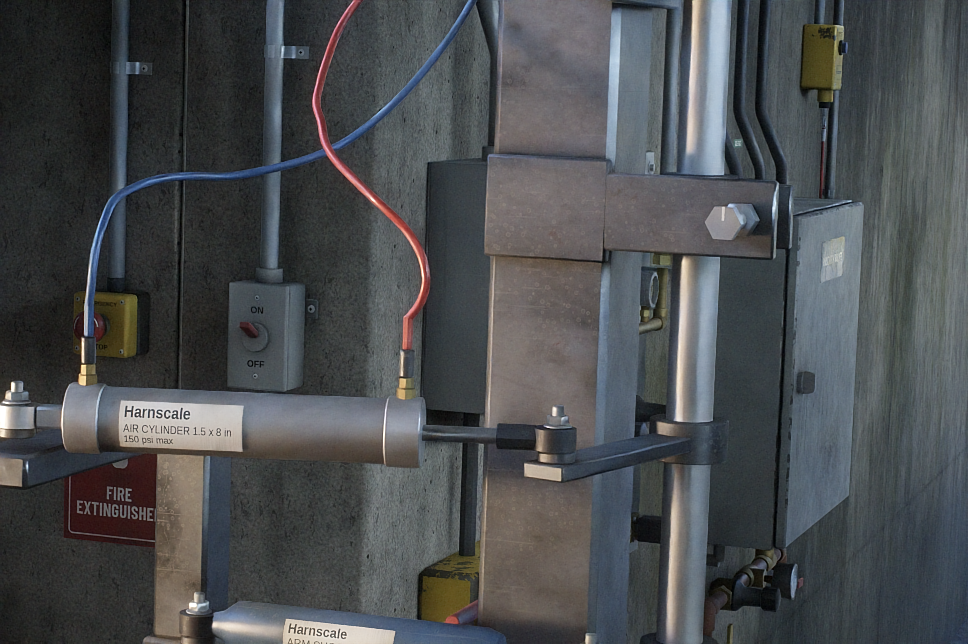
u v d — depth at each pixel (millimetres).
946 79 6647
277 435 1732
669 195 1833
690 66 1865
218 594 2065
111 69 2802
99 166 2850
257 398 1744
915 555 6707
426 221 2889
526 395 1899
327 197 2755
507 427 1738
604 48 1852
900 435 6322
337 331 2766
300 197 2767
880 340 5936
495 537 1919
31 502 2922
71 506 2901
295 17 2749
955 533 7442
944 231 6804
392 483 2846
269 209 2743
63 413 1740
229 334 2752
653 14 3781
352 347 2762
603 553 1908
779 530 3983
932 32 6365
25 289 2898
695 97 1864
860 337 5675
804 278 3981
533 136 1878
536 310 1890
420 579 2949
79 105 2852
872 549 6034
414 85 1899
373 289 2753
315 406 1736
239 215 2795
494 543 1920
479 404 2887
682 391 1889
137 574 2882
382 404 1737
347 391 2769
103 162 2848
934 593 7104
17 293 2903
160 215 2829
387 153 2759
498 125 1888
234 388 2817
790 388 3956
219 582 2065
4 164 2893
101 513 2888
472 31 3000
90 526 2895
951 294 7015
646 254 3794
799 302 3956
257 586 2830
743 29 4211
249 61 2773
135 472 2868
